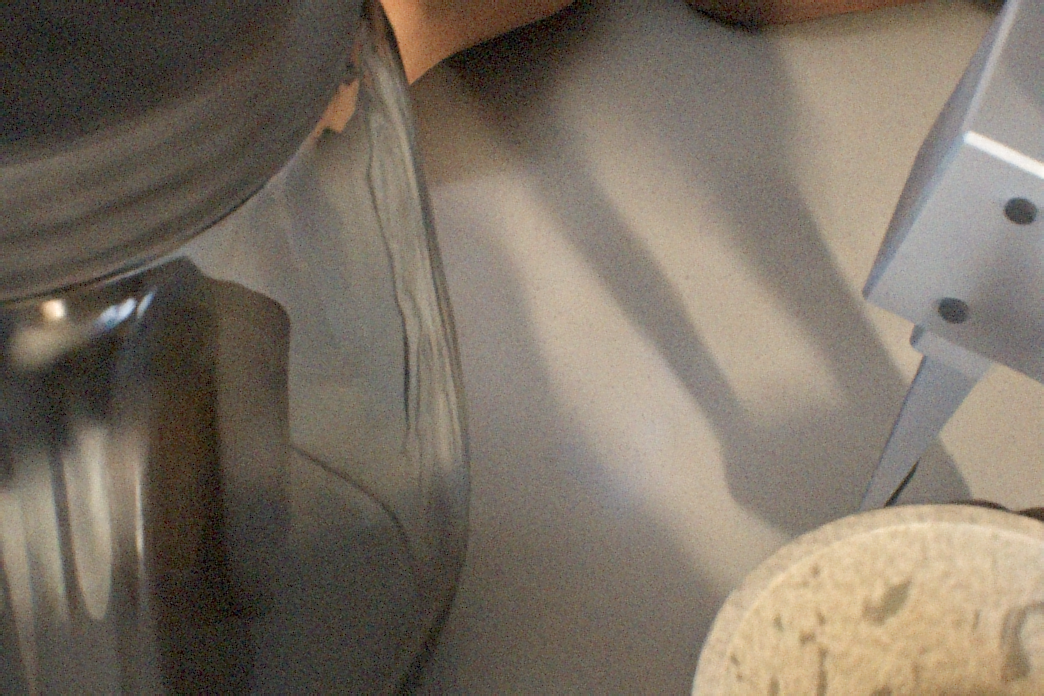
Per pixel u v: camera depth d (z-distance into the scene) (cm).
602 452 67.8
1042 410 69.9
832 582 50.9
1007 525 51.4
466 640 63.9
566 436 68.0
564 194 73.1
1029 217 51.2
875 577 51.3
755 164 74.5
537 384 69.0
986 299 53.6
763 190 73.9
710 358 70.0
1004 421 69.5
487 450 67.5
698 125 75.2
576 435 68.0
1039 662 51.8
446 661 63.5
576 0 77.9
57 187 40.5
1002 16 53.0
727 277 71.8
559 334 70.0
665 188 73.6
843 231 73.2
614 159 74.1
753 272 72.0
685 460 67.8
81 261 41.9
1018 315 53.7
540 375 69.1
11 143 40.2
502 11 73.8
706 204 73.4
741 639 49.4
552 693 63.2
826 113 75.9
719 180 74.0
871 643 51.8
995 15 79.1
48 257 41.5
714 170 74.2
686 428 68.5
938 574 51.6
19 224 40.7
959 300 53.9
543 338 69.9
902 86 76.9
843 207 73.7
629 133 74.8
